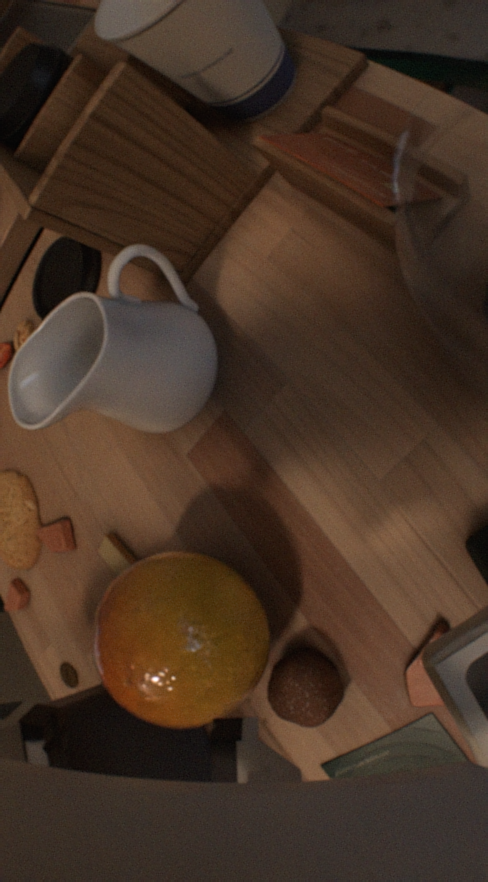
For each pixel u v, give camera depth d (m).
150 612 0.190
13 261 0.488
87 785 0.077
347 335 0.232
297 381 0.249
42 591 0.390
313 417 0.243
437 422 0.206
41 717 0.120
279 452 0.255
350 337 0.232
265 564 0.258
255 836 0.063
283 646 0.250
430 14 0.318
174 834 0.064
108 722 0.224
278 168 0.224
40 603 0.393
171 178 0.218
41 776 0.078
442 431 0.205
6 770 0.078
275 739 0.251
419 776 0.076
